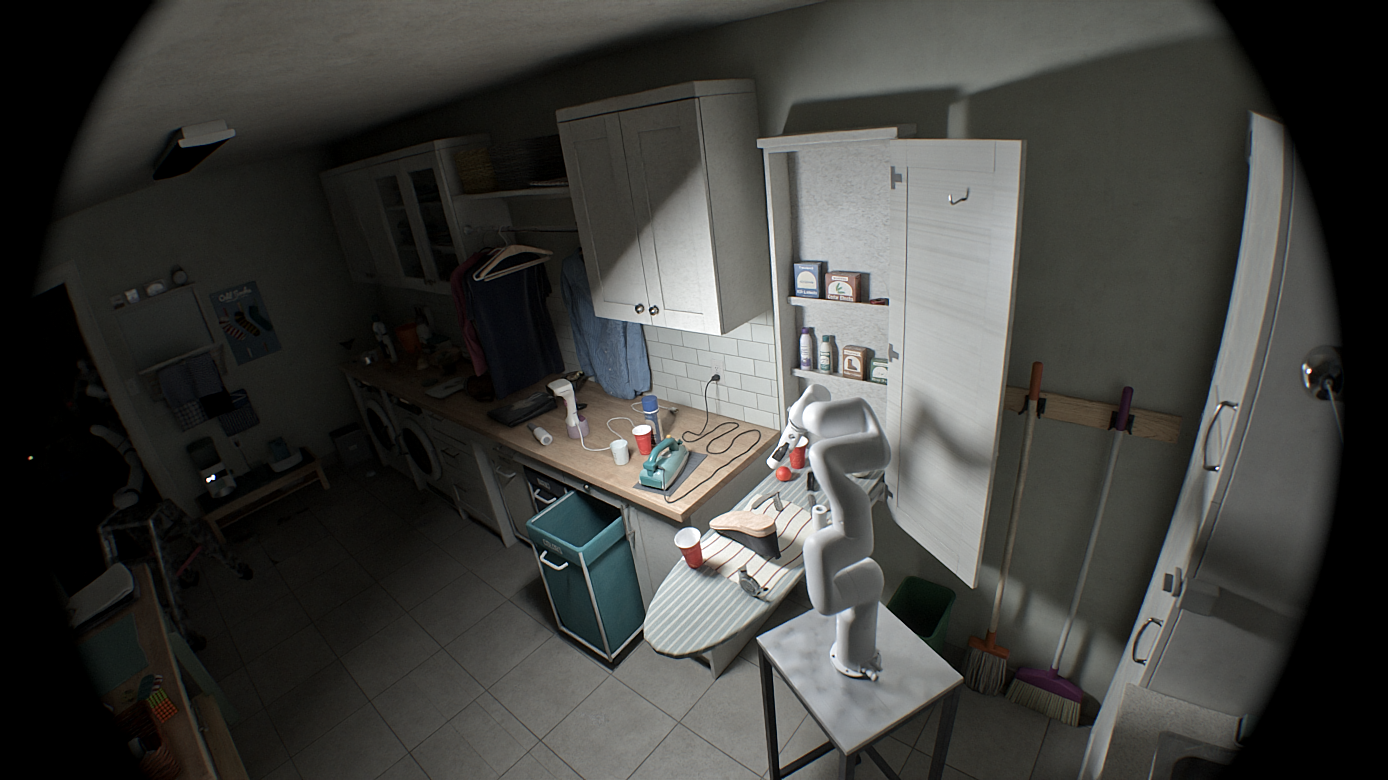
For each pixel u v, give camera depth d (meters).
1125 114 1.241
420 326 3.954
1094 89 1.263
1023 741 1.934
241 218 3.836
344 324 4.567
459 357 3.748
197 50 0.888
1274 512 0.860
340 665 2.686
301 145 3.446
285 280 4.157
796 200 1.916
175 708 1.403
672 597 1.639
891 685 1.324
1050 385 1.631
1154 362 1.418
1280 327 0.766
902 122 1.603
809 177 1.851
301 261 4.219
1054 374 1.611
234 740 2.294
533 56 1.900
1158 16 1.098
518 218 2.998
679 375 2.670
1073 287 1.486
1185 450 1.441
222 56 0.988
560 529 2.560
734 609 1.568
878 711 1.268
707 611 1.575
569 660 2.592
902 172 1.485
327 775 2.136
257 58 1.091
